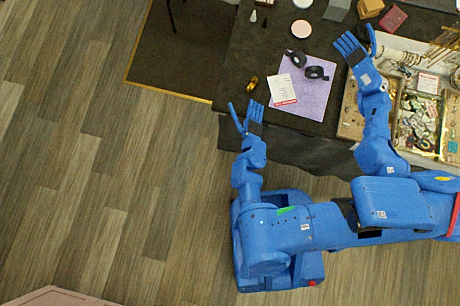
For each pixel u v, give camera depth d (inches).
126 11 95.57
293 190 69.84
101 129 87.58
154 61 92.18
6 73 90.79
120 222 82.29
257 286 66.54
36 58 91.91
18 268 79.57
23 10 95.21
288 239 24.28
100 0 96.27
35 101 89.09
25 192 83.64
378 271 80.48
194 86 90.66
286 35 55.10
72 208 82.90
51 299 68.51
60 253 80.46
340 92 52.95
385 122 40.83
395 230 24.12
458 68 52.20
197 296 78.69
